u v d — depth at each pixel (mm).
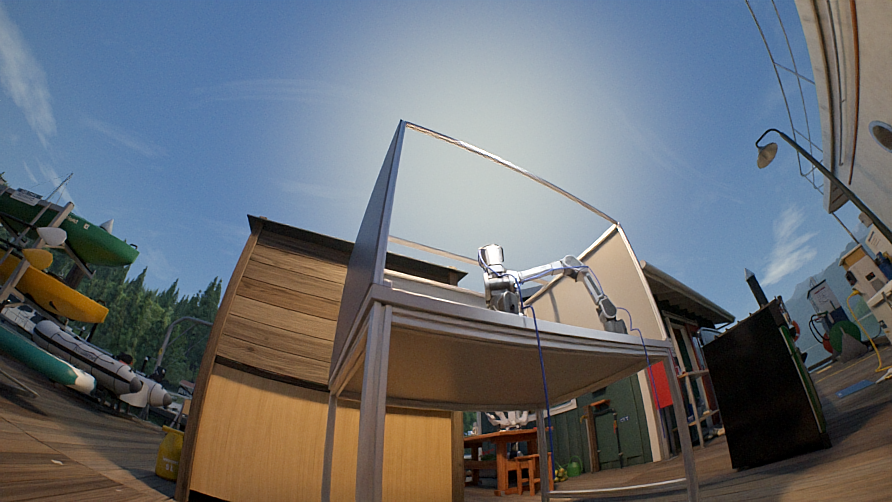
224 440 1090
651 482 1331
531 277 1176
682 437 719
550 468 2308
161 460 974
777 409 654
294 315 1687
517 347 677
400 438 1527
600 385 1245
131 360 2268
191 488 835
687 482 601
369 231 891
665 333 1004
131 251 1603
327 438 1092
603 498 1367
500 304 759
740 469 732
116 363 2046
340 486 1217
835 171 1032
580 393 1351
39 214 921
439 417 1700
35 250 803
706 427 2977
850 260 850
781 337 754
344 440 1396
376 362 507
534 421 4263
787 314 794
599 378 1218
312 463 1239
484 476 4445
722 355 1105
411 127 1061
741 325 1027
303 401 1436
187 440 948
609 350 779
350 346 777
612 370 1119
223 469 991
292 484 1117
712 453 1330
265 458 1142
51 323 1727
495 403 1490
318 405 1460
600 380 1257
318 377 1532
